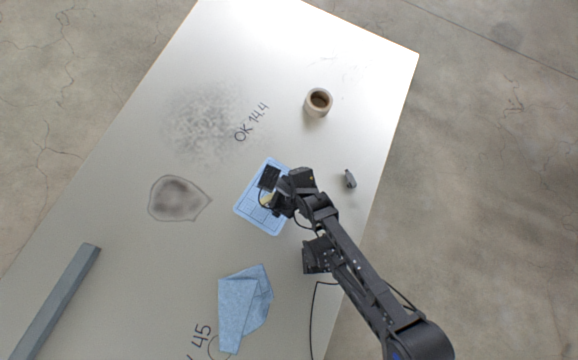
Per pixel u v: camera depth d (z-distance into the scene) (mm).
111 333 849
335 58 1261
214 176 1030
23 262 867
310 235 1021
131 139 1023
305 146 1118
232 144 1075
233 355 880
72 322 842
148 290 895
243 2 1273
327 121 1164
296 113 1153
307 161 1101
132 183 980
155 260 923
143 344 853
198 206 991
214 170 1036
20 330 818
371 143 1166
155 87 1094
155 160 1015
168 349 859
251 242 983
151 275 909
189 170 1022
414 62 1322
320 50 1261
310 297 961
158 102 1078
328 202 768
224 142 1072
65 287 830
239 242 978
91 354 827
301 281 972
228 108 1115
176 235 954
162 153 1025
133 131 1032
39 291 852
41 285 857
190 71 1136
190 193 1000
